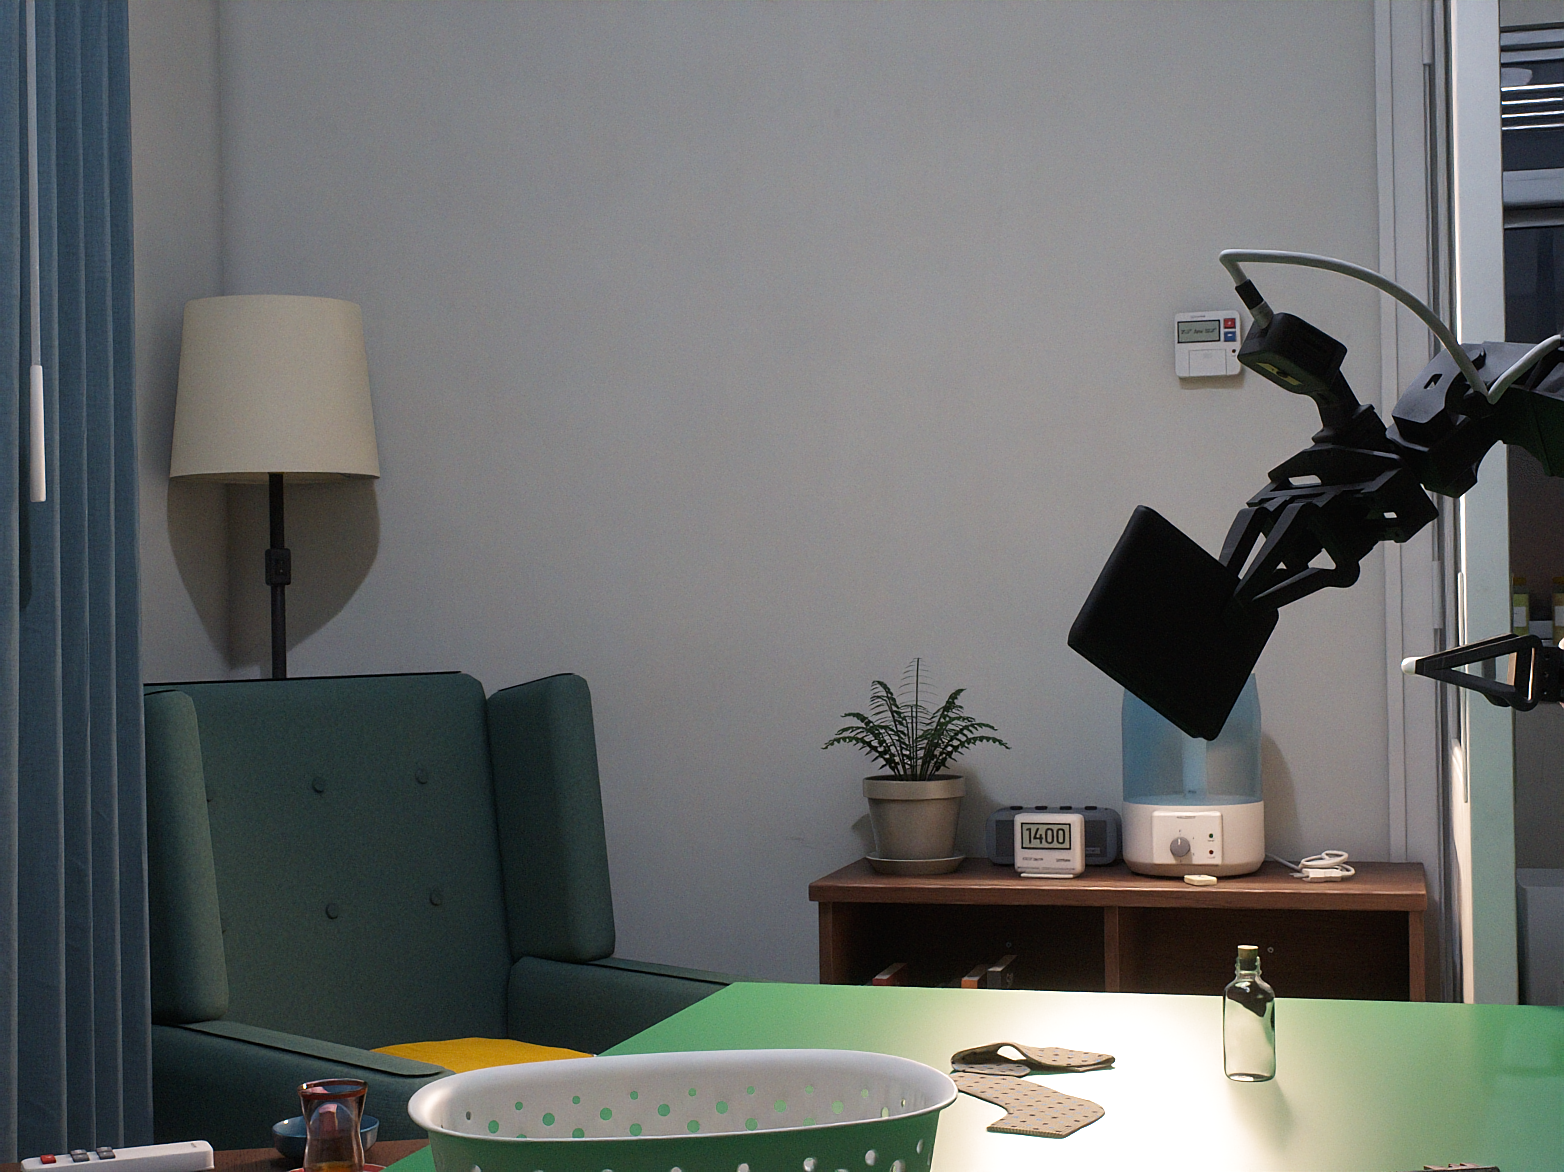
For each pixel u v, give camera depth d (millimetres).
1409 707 3112
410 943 3173
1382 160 3116
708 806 3369
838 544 3320
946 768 3280
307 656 3531
